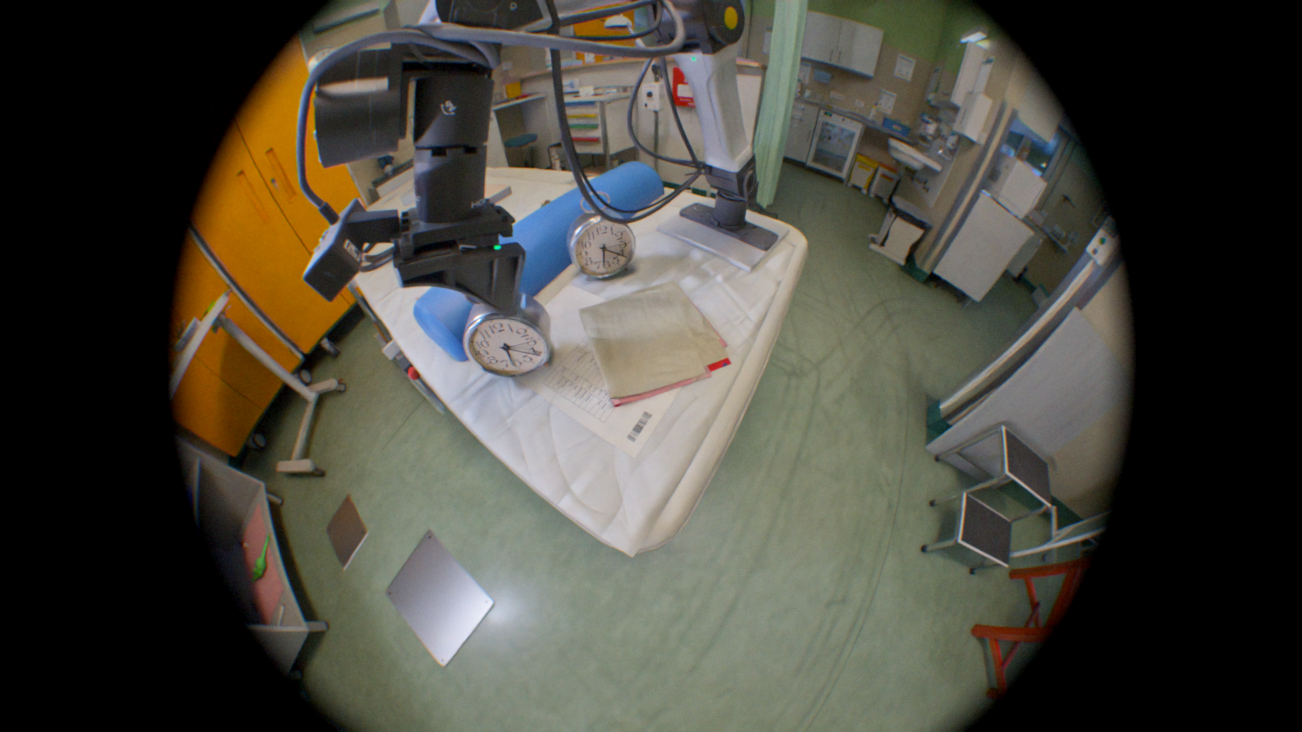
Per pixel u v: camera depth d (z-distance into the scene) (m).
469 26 0.073
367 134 0.082
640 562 0.764
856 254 1.761
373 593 0.570
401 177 1.298
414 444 0.956
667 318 0.375
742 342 0.363
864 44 1.452
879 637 0.522
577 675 0.536
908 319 1.379
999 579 0.476
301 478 0.763
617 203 0.511
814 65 2.130
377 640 0.459
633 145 1.897
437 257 0.156
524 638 0.594
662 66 0.238
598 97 1.376
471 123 0.126
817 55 1.865
